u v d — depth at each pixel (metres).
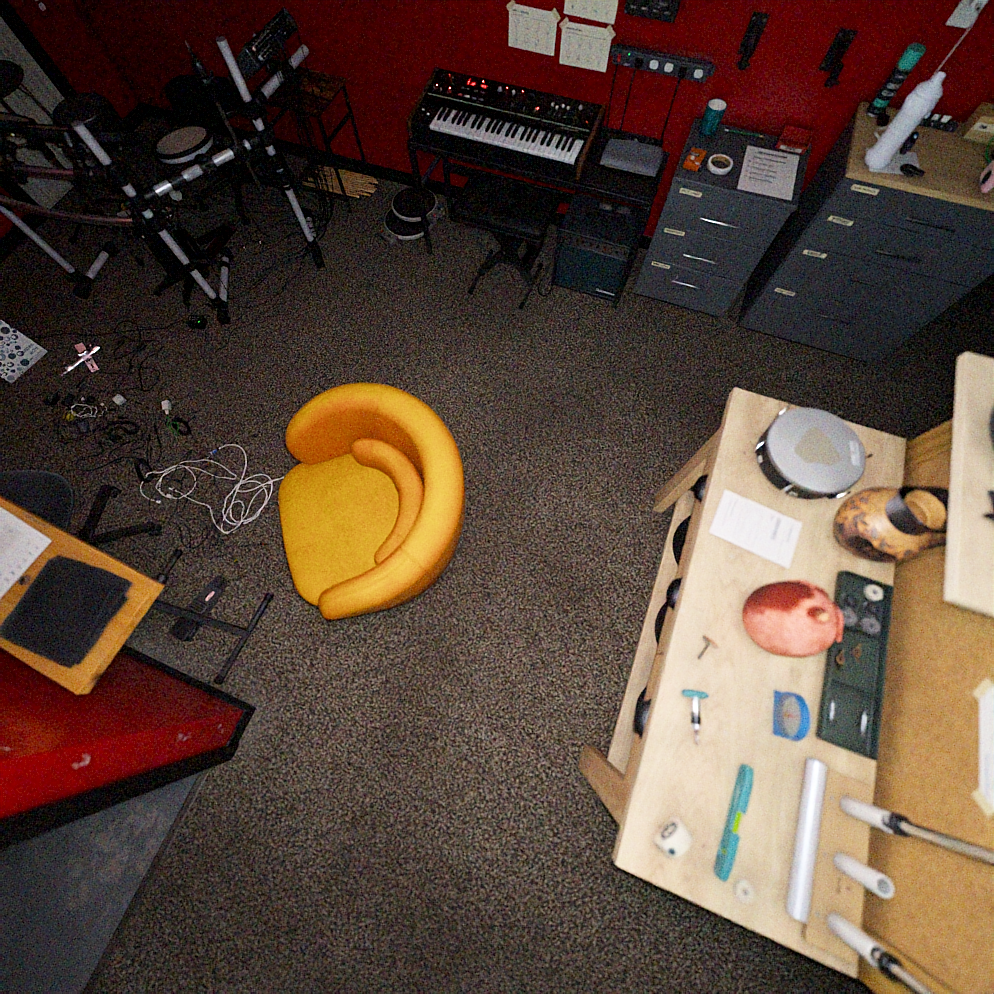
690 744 1.032
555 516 2.062
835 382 2.283
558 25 1.875
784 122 1.881
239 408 2.289
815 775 0.977
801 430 1.219
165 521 2.086
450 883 1.598
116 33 2.658
